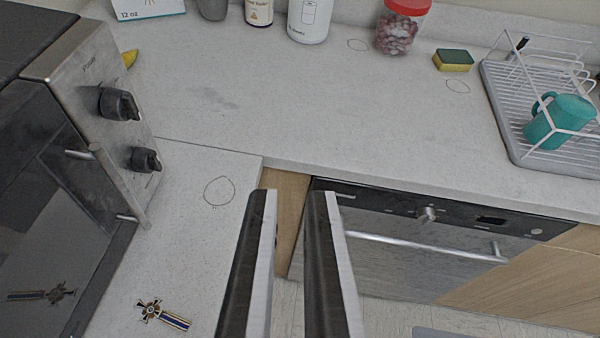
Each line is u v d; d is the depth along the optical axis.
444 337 1.320
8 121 0.257
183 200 0.559
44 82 0.289
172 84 0.737
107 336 0.427
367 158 0.661
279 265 1.218
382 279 1.127
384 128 0.720
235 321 0.056
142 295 0.461
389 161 0.662
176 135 0.647
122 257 0.490
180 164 0.605
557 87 0.876
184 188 0.574
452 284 1.065
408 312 1.373
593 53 0.947
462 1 0.906
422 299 1.237
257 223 0.082
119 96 0.363
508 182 0.659
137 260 0.490
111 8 0.899
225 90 0.743
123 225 0.462
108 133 0.388
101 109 0.364
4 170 0.261
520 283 1.015
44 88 0.285
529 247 0.792
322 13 0.826
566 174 0.680
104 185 0.399
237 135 0.663
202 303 0.462
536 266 0.904
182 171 0.596
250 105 0.722
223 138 0.654
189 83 0.745
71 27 0.338
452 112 0.777
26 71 0.291
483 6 0.909
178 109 0.691
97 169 0.379
